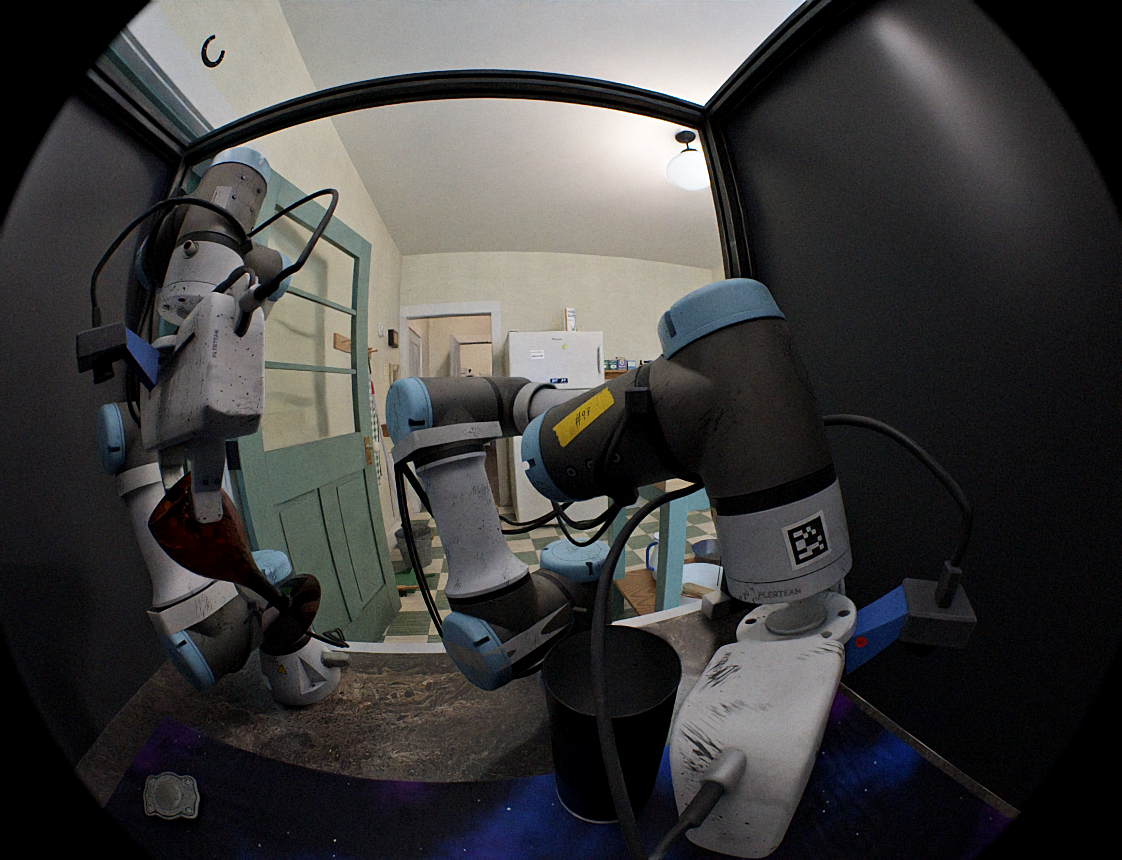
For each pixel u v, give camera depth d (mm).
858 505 323
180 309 136
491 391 363
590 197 2350
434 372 5169
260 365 129
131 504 163
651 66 995
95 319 66
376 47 711
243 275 115
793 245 381
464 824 180
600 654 79
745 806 55
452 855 140
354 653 428
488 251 3336
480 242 3089
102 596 150
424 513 3393
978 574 152
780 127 324
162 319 553
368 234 2054
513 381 399
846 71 172
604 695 71
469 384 349
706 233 2903
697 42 792
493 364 3462
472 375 7560
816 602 133
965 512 73
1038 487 99
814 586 106
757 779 57
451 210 2390
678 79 1060
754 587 122
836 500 113
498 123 1432
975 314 157
